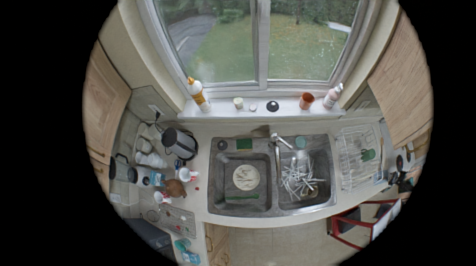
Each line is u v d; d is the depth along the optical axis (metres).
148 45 0.323
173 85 0.542
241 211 0.537
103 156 0.172
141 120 0.727
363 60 0.395
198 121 0.731
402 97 0.213
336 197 0.530
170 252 0.236
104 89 0.226
